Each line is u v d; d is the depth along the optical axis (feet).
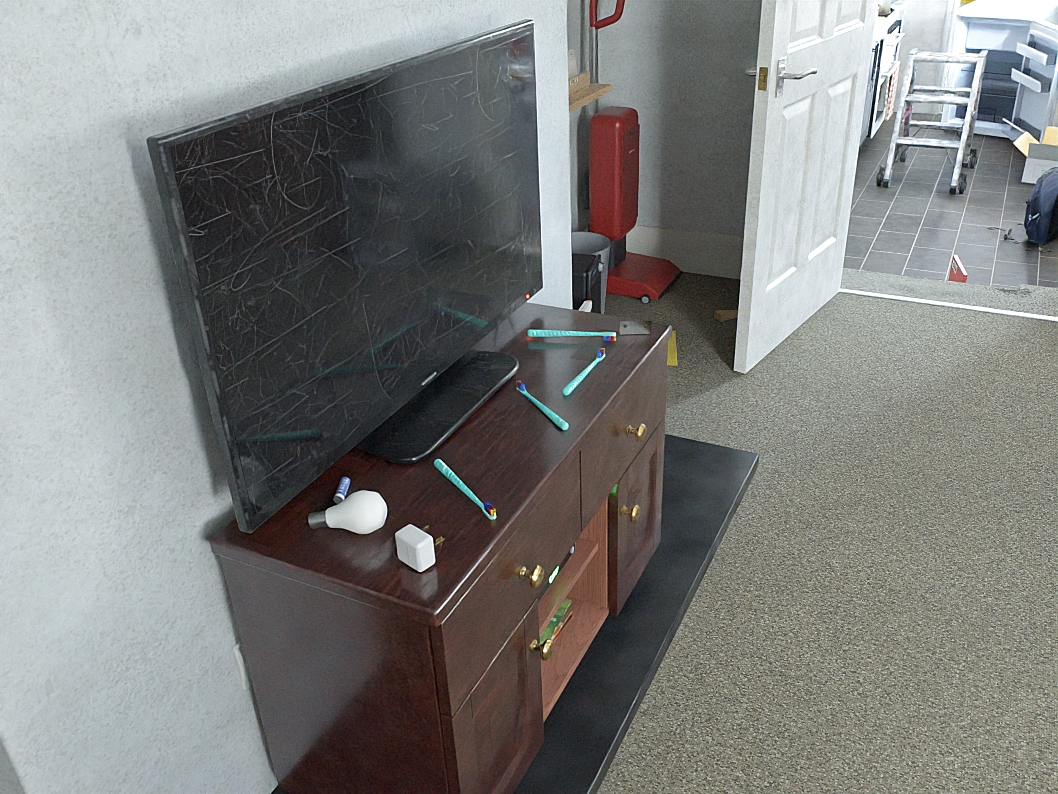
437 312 5.118
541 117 6.758
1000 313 10.672
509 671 4.659
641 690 5.840
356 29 4.705
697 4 10.627
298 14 4.311
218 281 3.590
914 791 5.259
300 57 4.377
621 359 5.610
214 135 3.433
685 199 11.763
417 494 4.462
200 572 4.419
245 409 3.864
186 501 4.248
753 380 9.535
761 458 8.275
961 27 21.709
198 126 3.368
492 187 5.415
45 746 3.788
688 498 7.572
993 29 21.549
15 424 3.392
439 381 5.348
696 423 8.843
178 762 4.531
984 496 7.649
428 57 4.585
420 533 3.949
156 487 4.067
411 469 4.654
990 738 5.553
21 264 3.296
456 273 5.226
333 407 4.415
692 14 10.702
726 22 10.576
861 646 6.246
